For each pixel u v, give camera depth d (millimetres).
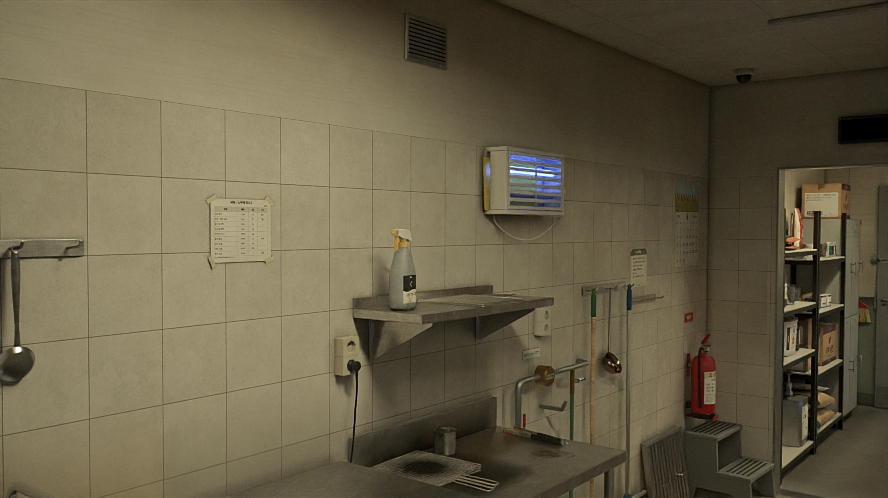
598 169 3971
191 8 2123
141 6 2009
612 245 4110
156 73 2046
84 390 1913
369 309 2593
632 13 3412
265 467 2353
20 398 1797
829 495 4933
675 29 3685
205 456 2187
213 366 2202
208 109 2171
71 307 1884
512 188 3329
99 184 1932
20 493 1801
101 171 1935
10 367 1743
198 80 2145
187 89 2118
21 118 1785
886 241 7259
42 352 1833
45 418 1842
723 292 5141
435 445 2843
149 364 2048
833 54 4203
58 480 1869
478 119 3159
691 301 4990
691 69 4613
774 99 4918
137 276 2016
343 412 2602
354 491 2250
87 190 1909
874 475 5336
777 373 4968
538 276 3543
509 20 3318
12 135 1771
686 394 4958
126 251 1991
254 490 2256
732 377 5117
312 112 2469
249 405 2302
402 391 2832
